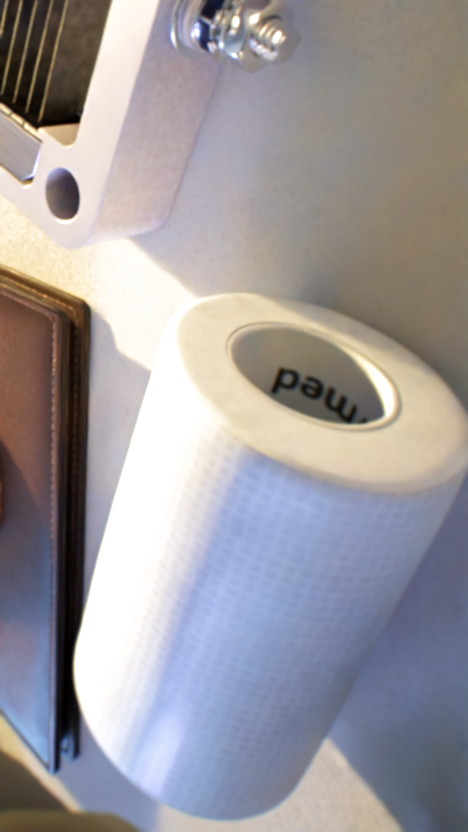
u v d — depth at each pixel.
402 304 0.124
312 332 0.123
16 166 0.166
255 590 0.105
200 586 0.109
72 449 0.198
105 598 0.131
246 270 0.148
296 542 0.099
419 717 0.134
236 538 0.103
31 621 0.214
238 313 0.125
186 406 0.106
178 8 0.126
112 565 0.128
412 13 0.115
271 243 0.142
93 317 0.187
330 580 0.101
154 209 0.157
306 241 0.136
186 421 0.106
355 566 0.100
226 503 0.103
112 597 0.128
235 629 0.109
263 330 0.122
